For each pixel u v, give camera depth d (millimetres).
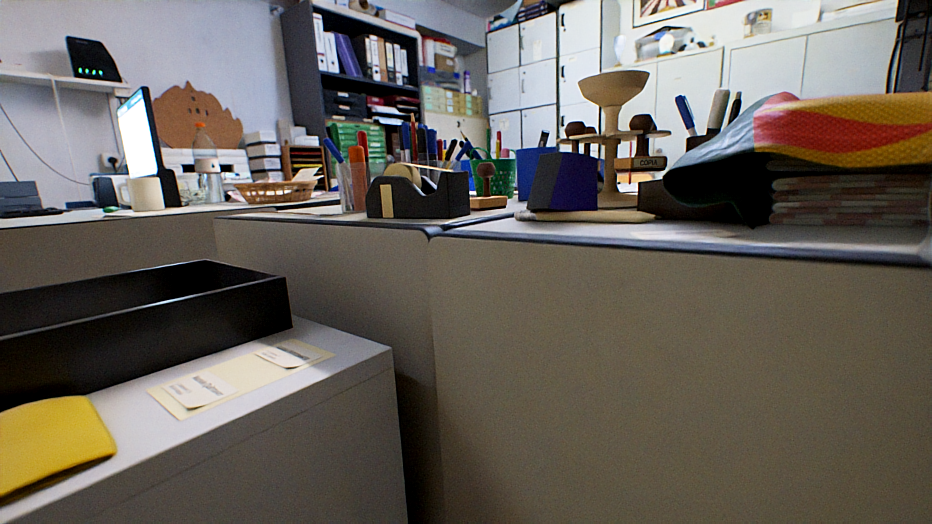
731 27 2954
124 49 2266
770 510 254
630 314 286
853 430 221
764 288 234
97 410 332
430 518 534
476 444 409
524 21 3497
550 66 3424
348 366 390
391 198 561
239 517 320
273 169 2666
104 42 2200
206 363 412
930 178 283
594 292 300
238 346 453
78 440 279
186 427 302
